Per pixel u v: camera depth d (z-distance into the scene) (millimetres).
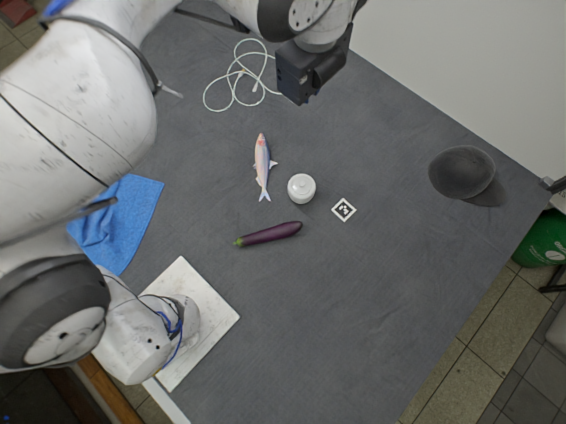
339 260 973
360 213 1025
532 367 1546
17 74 221
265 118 1145
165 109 1157
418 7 942
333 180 1064
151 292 931
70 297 269
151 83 1196
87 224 1004
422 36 1000
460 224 1014
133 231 998
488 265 970
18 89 215
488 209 1031
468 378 1528
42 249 266
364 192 1050
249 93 1182
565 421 1470
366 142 1114
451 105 1111
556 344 1538
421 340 898
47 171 224
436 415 1476
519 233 1004
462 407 1487
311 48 448
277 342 895
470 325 1609
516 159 1084
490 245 991
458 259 976
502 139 1066
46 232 258
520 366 1547
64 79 223
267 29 318
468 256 979
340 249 985
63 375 1453
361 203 1036
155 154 1094
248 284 948
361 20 1120
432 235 1001
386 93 1184
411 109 1161
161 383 859
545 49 793
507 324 1611
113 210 1011
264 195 1045
